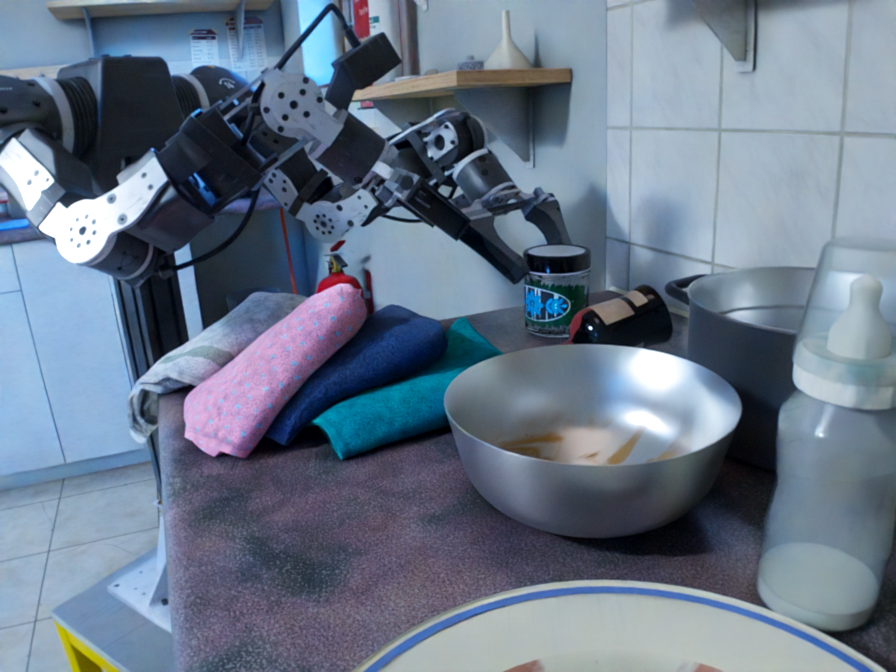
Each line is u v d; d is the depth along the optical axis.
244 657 0.318
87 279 2.122
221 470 0.501
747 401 0.451
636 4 0.787
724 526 0.399
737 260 0.715
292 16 2.478
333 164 0.621
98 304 2.156
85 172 0.659
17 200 0.616
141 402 0.726
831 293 0.561
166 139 0.797
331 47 2.448
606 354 0.494
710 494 0.434
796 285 0.573
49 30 2.348
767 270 0.575
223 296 2.876
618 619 0.304
